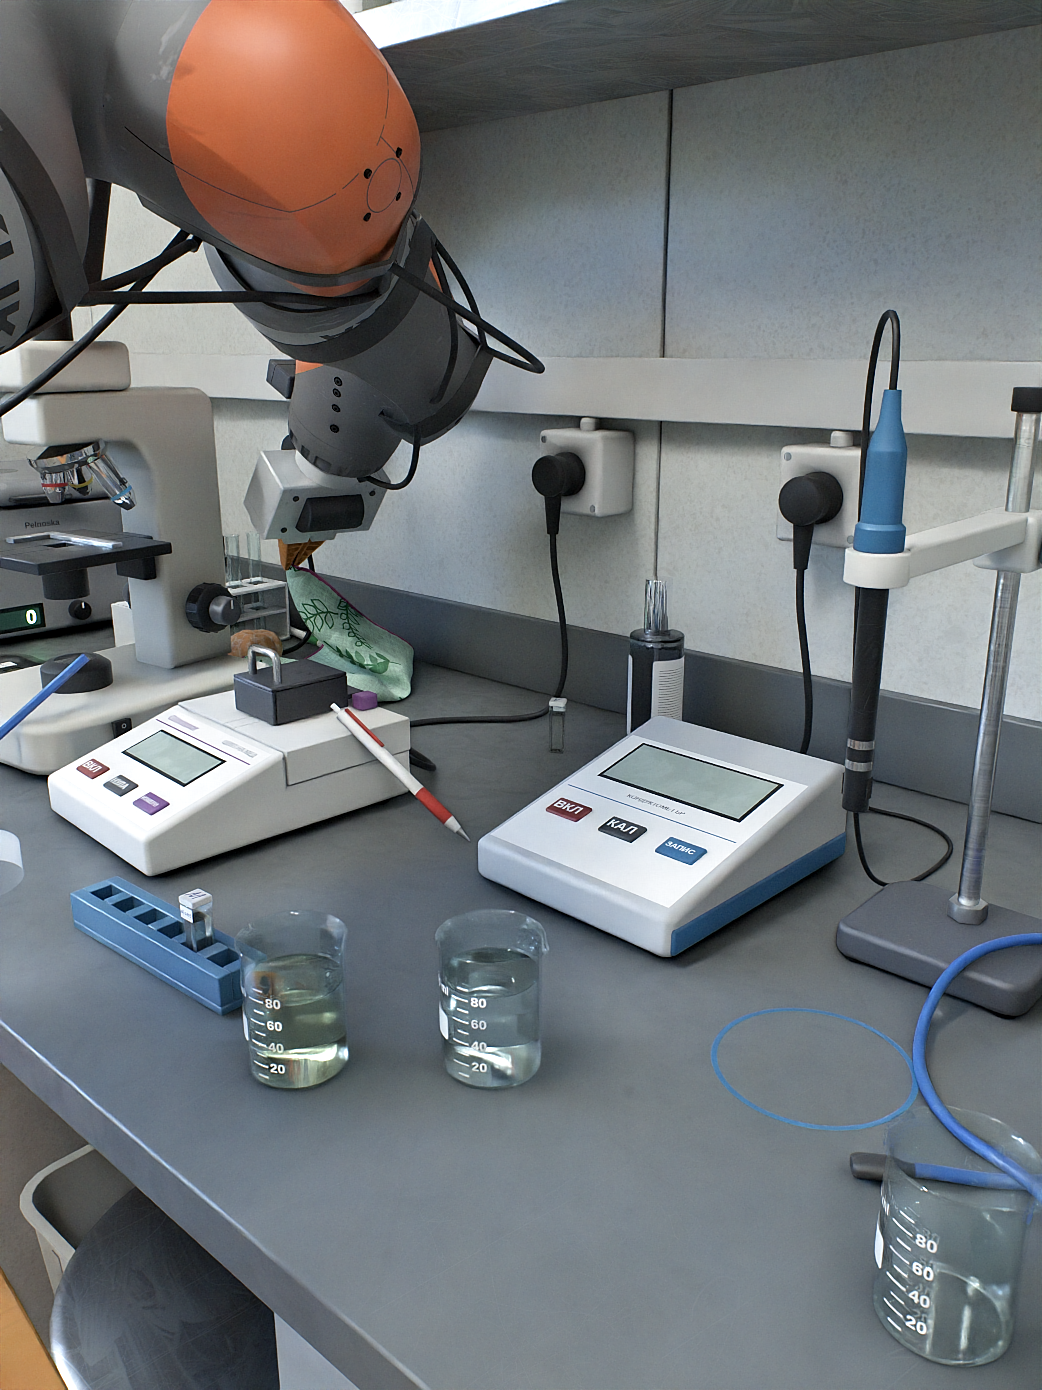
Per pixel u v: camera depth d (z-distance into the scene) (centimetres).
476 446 117.4
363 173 54.5
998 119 77.8
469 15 74.9
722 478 98.5
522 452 113.3
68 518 136.7
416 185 60.9
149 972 64.9
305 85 51.5
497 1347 40.6
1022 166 77.4
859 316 87.3
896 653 91.2
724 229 93.3
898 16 72.7
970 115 78.9
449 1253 44.9
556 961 66.1
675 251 96.8
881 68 82.2
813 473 86.1
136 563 103.9
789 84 87.0
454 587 124.2
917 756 90.3
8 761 94.1
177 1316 78.8
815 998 62.3
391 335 80.8
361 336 77.3
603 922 67.7
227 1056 57.3
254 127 51.5
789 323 91.3
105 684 101.5
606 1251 44.9
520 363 86.1
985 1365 39.9
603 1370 39.7
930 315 83.7
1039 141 76.4
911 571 49.2
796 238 89.3
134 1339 77.0
